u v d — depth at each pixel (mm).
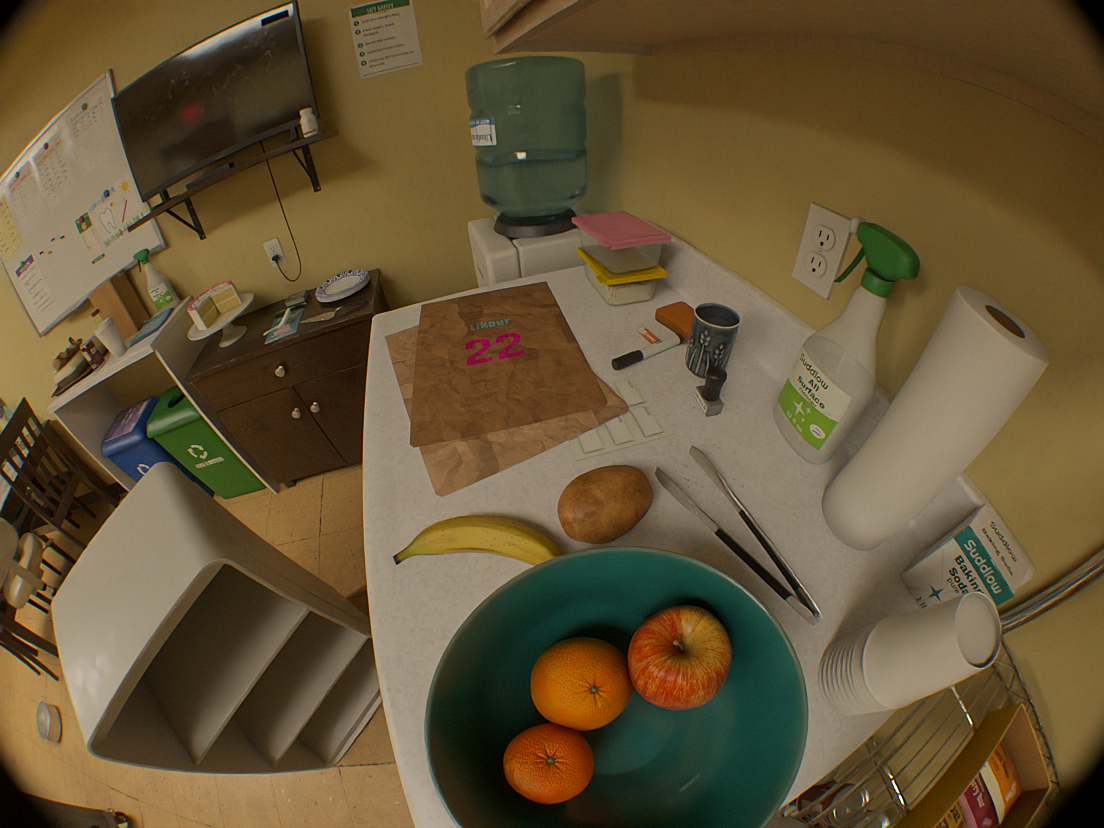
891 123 218
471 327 652
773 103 348
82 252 668
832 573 295
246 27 502
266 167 924
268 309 1216
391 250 1322
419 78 928
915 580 247
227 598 573
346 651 738
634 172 737
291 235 1101
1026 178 106
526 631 257
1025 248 135
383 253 1318
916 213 240
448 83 972
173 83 493
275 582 513
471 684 210
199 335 924
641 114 624
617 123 717
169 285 947
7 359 567
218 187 880
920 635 138
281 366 1083
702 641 197
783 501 366
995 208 151
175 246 919
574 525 325
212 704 392
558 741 178
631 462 426
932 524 277
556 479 417
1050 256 111
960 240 202
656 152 635
